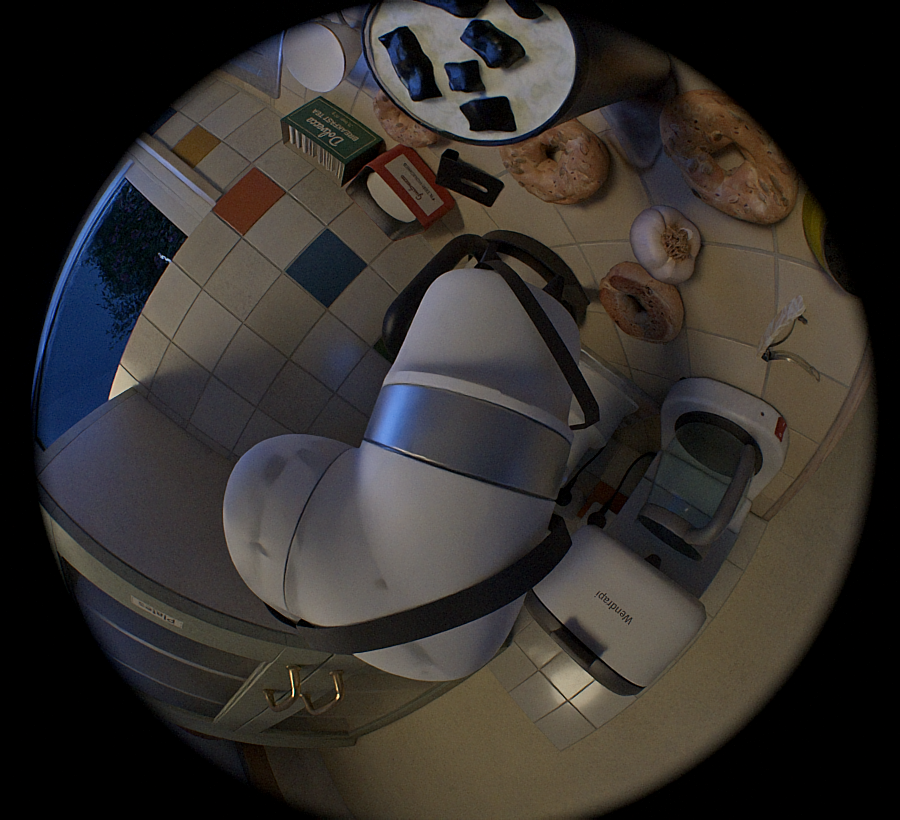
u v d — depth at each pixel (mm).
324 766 366
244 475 74
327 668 237
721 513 150
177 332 282
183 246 235
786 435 145
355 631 63
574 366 89
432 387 79
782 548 215
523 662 435
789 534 214
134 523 141
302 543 67
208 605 160
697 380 237
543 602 226
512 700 388
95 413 146
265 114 189
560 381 99
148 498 182
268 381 394
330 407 462
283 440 90
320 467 83
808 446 127
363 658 67
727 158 53
